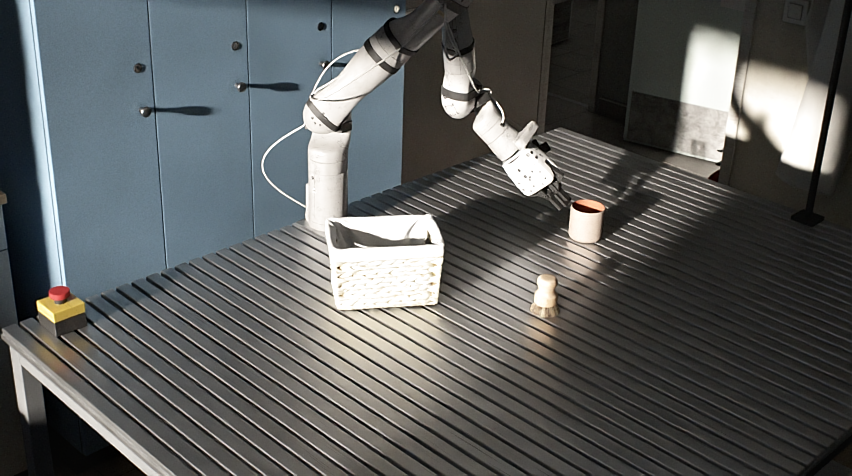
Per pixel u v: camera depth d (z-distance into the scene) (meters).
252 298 2.346
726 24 5.148
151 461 1.865
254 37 3.034
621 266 2.521
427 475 1.833
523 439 1.928
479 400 2.031
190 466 1.847
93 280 2.912
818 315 2.343
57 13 2.600
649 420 1.988
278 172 3.254
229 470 1.831
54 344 2.162
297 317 2.298
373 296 2.300
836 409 2.033
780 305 2.378
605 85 5.926
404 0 3.396
